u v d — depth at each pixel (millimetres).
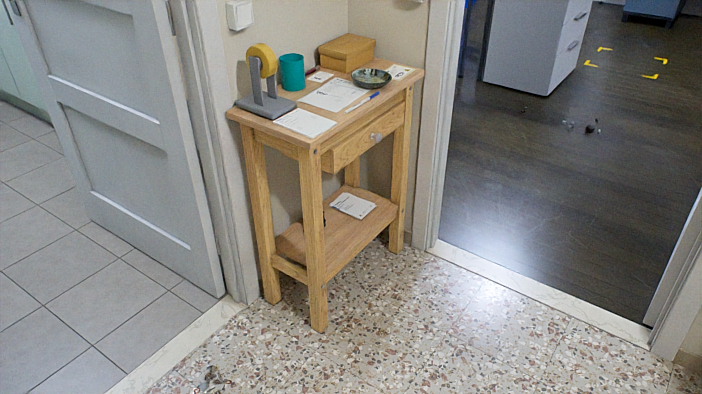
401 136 1877
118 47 1588
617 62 3907
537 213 2427
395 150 1925
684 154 2841
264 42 1591
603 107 3308
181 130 1579
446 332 1869
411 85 1783
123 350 1816
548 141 2967
